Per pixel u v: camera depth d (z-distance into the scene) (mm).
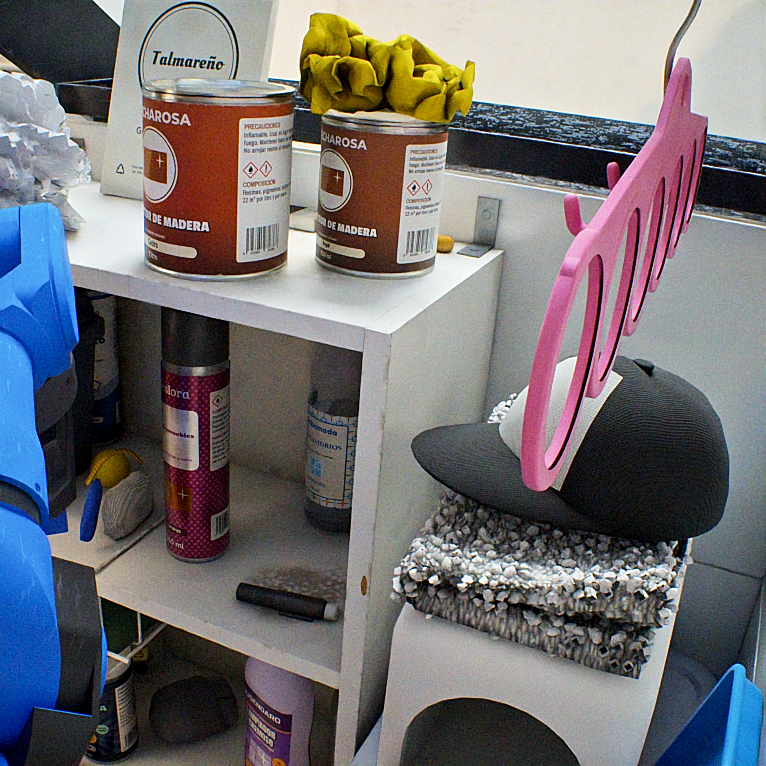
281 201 643
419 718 668
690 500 531
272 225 641
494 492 528
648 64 1539
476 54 1658
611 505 522
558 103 1628
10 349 458
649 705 498
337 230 662
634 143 751
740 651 811
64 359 512
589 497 525
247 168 608
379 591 666
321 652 706
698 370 745
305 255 711
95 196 859
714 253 707
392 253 660
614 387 537
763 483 754
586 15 1552
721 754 583
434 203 666
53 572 398
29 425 431
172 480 773
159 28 817
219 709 1002
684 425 534
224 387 750
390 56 609
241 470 965
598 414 529
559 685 498
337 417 808
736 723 527
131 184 852
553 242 759
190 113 587
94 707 382
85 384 891
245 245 630
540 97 1638
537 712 508
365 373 580
